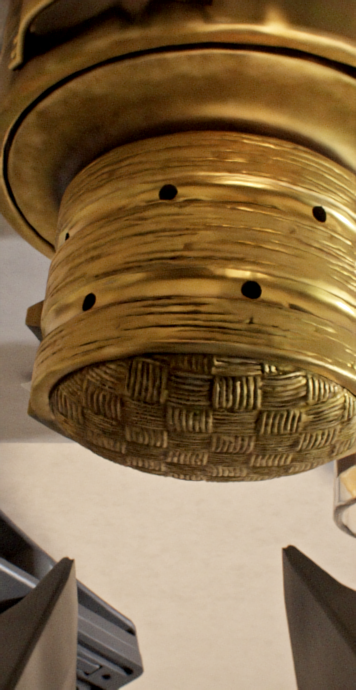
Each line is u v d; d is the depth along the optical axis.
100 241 0.160
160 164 0.161
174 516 0.670
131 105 0.167
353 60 0.153
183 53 0.155
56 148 0.181
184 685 0.619
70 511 0.687
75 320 0.156
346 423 0.161
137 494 0.683
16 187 0.195
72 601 0.186
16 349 0.469
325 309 0.154
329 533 0.643
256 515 0.659
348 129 0.169
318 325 0.150
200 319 0.145
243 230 0.153
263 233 0.153
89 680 0.288
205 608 0.638
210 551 0.654
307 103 0.164
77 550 0.674
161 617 0.641
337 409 0.157
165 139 0.163
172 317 0.146
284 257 0.152
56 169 0.187
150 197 0.161
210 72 0.159
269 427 0.156
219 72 0.158
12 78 0.170
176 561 0.656
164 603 0.645
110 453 0.175
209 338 0.144
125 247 0.156
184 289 0.150
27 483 0.704
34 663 0.145
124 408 0.156
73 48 0.158
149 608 0.645
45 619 0.158
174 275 0.151
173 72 0.159
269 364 0.148
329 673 0.154
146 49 0.157
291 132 0.166
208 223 0.153
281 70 0.157
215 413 0.153
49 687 0.156
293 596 0.181
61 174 0.187
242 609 0.633
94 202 0.168
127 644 0.288
